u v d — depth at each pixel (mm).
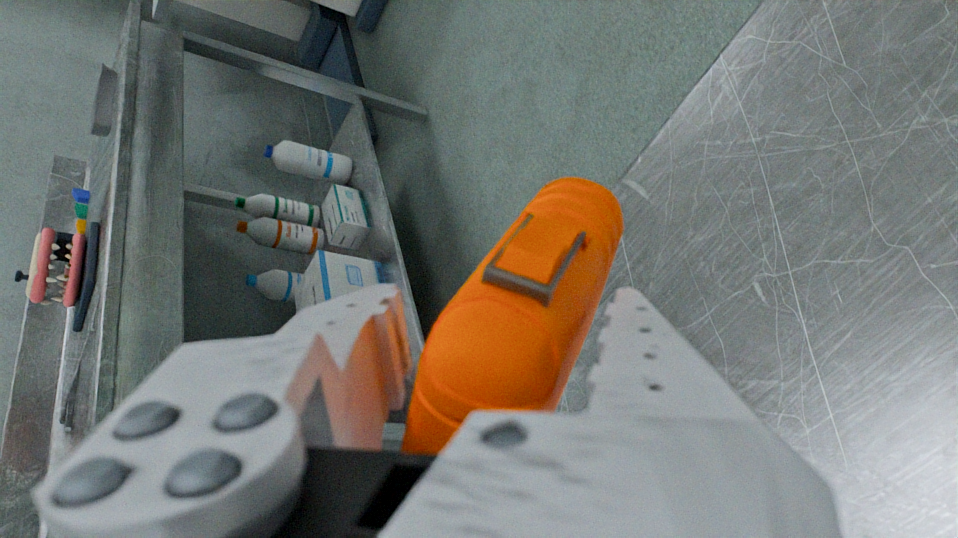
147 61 1854
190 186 2386
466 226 2063
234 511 62
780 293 262
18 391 1694
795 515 58
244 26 3404
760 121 282
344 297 141
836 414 237
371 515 71
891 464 221
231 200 2437
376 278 1871
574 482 62
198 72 2981
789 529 56
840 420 236
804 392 248
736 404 84
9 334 1834
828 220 252
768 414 258
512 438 70
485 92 2105
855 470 229
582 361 343
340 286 1789
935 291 219
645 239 323
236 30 3345
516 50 2005
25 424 1652
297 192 2768
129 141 1596
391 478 75
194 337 2097
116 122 1766
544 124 1833
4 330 1835
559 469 64
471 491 63
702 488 59
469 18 2267
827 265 249
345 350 111
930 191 225
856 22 256
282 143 2120
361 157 2163
